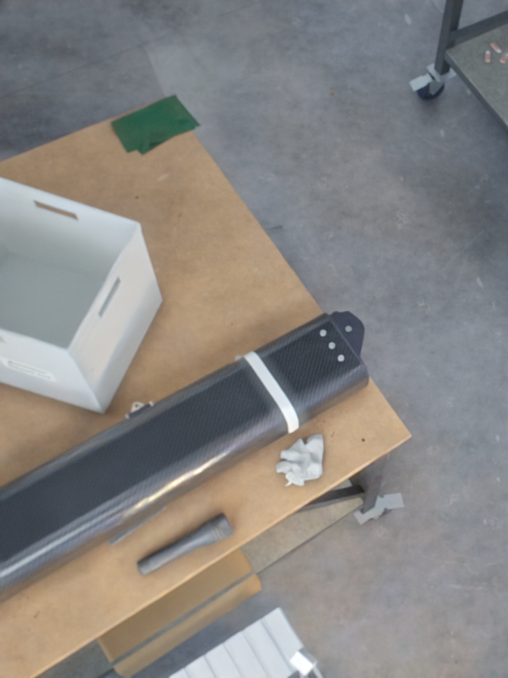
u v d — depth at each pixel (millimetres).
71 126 3541
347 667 2901
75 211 2022
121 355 2167
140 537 2077
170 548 2041
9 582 1869
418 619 3007
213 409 2085
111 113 3602
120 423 2051
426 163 3799
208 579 2631
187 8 3897
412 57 4028
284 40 3927
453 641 2999
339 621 2956
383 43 4030
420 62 4025
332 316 2283
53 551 1903
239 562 2667
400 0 4158
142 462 2003
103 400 2146
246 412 2097
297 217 3567
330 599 2980
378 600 3008
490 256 3666
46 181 2412
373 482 2646
